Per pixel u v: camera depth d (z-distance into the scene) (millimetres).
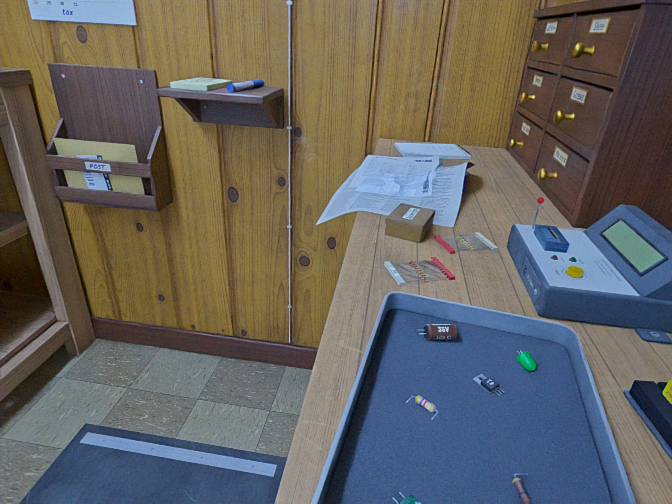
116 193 1151
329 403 295
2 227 1172
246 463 1113
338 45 991
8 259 1439
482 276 464
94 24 1052
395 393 300
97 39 1067
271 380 1386
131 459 1109
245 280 1330
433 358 334
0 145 1246
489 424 280
